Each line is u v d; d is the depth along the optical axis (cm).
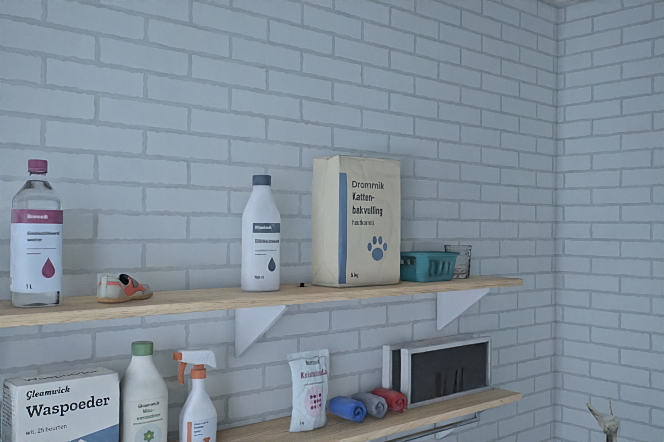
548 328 262.6
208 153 166.2
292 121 182.7
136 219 154.2
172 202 160.0
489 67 238.4
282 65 180.6
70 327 144.7
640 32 242.8
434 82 219.7
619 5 248.6
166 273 159.0
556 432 265.1
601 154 252.9
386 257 180.3
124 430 137.4
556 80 266.0
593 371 254.2
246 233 157.8
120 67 151.7
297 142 183.8
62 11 143.5
